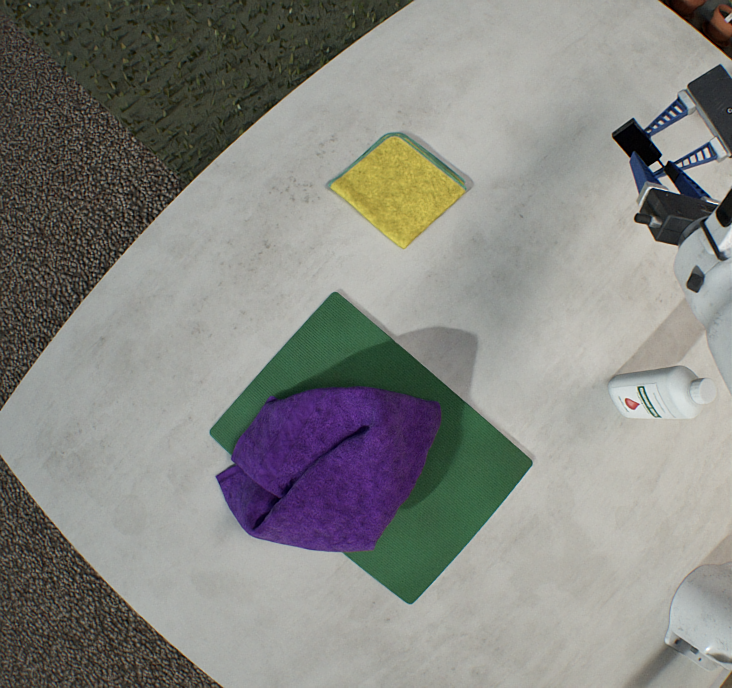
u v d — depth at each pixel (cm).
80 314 60.2
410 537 56.2
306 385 59.0
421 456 54.9
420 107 66.5
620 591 55.5
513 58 68.9
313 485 50.7
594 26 71.4
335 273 61.8
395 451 52.5
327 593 55.1
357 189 62.8
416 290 61.7
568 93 68.0
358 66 67.6
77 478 56.5
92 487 56.4
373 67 67.6
